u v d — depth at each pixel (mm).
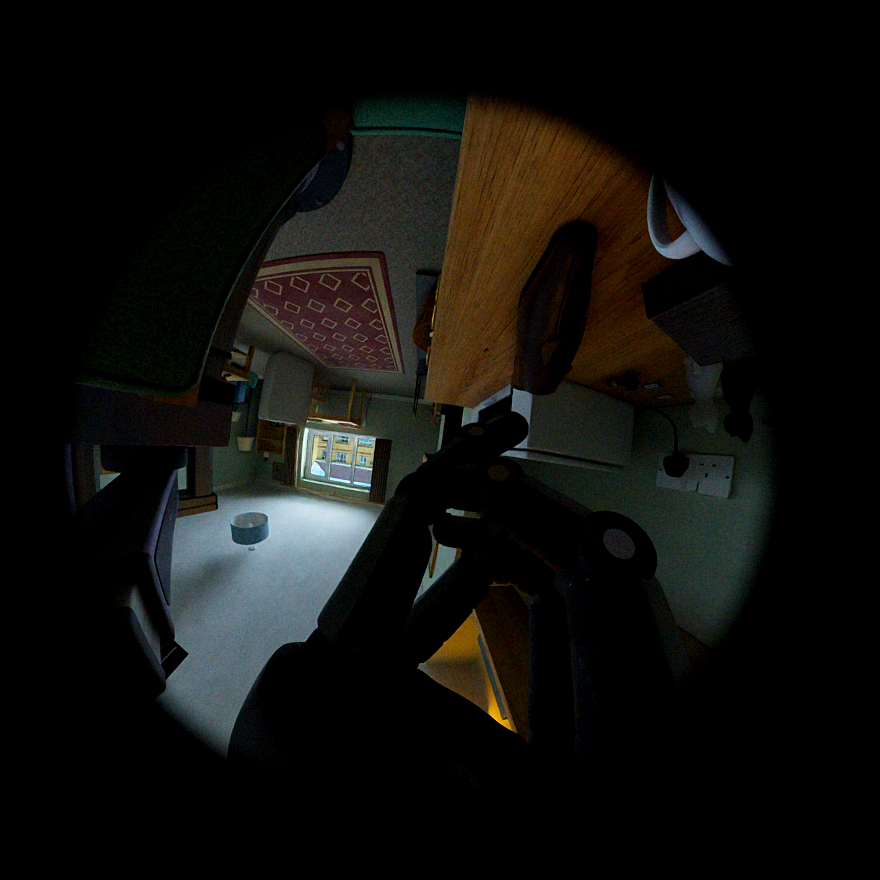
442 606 53
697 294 52
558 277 103
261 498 2832
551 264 99
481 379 423
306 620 997
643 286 88
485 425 73
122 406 114
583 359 233
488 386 461
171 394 83
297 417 2095
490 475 51
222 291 92
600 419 316
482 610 625
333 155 235
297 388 2021
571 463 324
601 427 317
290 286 825
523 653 419
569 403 314
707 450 182
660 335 125
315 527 2383
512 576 58
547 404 313
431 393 620
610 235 67
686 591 166
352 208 429
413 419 3602
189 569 966
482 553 65
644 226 51
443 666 835
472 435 69
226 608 833
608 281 102
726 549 125
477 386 477
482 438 66
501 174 57
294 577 1379
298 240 541
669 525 236
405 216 466
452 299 185
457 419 1919
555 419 315
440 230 513
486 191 69
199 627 621
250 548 1519
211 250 67
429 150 246
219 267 79
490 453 69
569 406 314
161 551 101
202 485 347
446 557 956
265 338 1457
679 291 62
